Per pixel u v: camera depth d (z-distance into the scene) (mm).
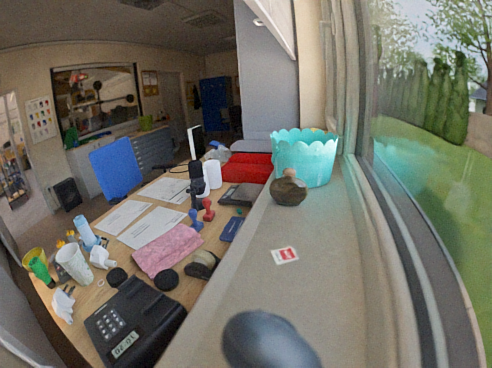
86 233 457
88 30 1728
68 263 326
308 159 448
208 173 808
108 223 645
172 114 4884
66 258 364
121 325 252
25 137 1519
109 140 2675
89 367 550
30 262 296
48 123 1840
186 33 3218
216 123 5971
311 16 849
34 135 1645
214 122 5977
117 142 1208
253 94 1259
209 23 2740
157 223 641
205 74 5781
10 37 663
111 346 208
